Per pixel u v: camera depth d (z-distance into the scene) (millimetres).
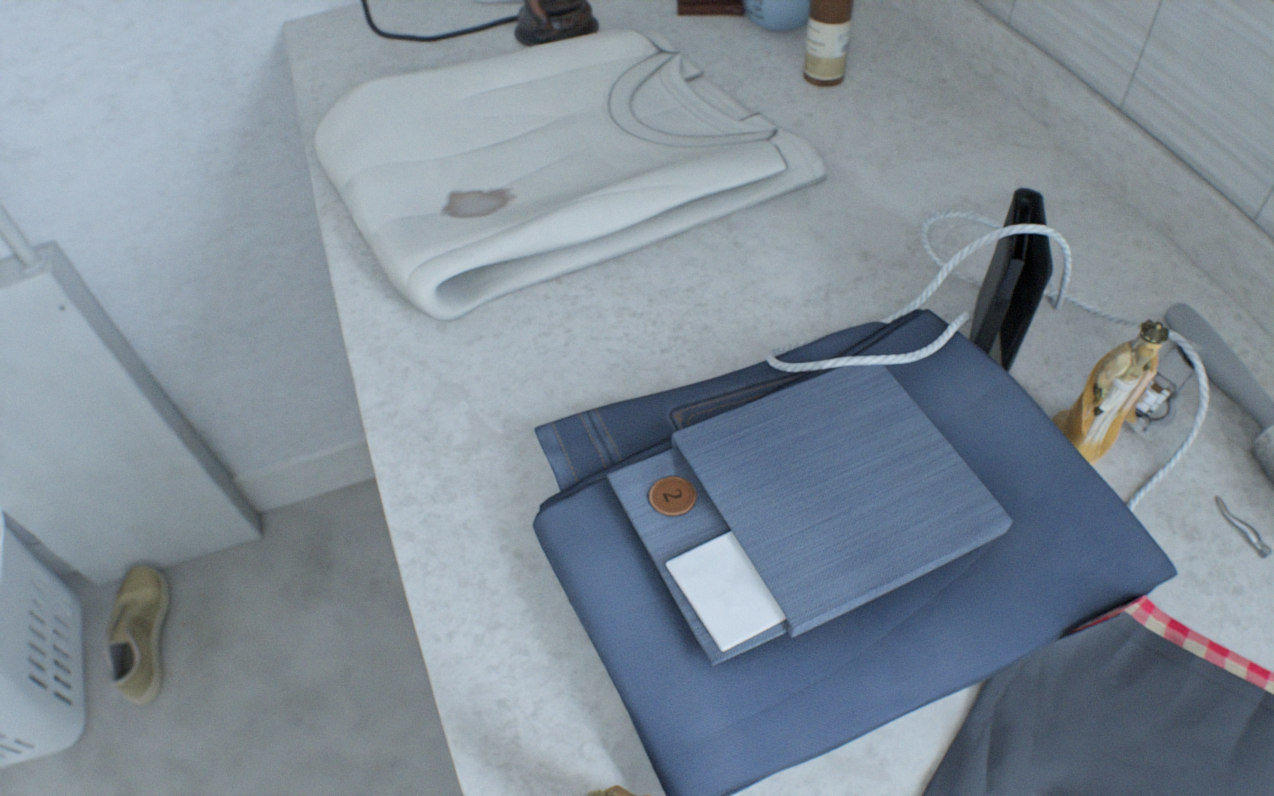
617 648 421
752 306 614
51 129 917
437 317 598
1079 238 646
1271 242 553
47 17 821
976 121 746
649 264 645
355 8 940
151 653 1377
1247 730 402
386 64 852
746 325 603
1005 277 501
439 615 478
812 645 424
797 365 517
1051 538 446
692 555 436
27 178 949
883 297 614
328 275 1244
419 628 473
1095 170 694
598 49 784
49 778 1269
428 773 1279
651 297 624
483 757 427
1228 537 479
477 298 622
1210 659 430
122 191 1016
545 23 820
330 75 847
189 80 944
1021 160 709
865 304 610
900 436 468
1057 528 447
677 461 476
